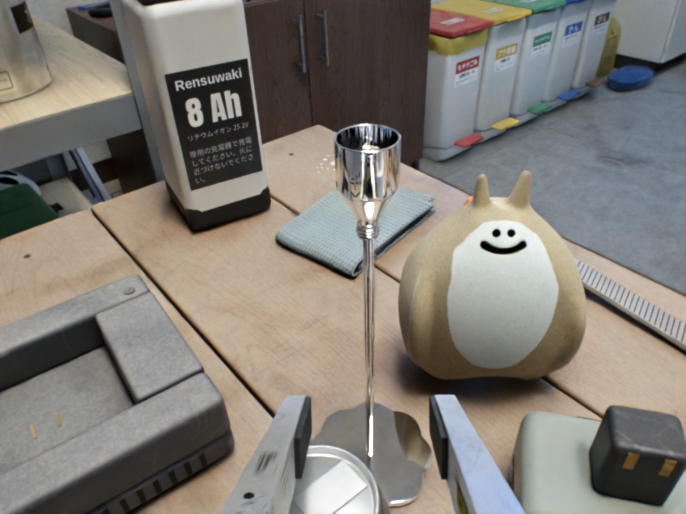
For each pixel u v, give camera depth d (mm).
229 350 389
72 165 1799
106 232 521
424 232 501
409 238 494
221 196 502
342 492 192
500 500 123
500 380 358
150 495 291
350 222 498
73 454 264
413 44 1989
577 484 245
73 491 257
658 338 383
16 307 435
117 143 1736
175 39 412
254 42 1569
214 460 310
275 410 346
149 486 287
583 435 265
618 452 221
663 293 421
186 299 436
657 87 3143
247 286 447
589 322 399
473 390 352
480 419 334
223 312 422
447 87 2234
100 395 332
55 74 645
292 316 416
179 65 423
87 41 1542
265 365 376
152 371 307
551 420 273
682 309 406
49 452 266
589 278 420
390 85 2006
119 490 275
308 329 404
